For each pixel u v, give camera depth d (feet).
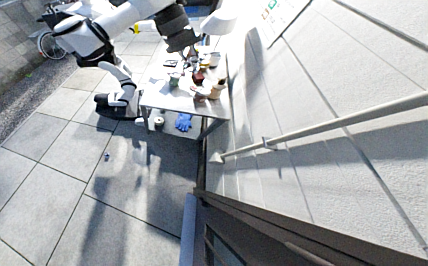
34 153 4.922
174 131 3.981
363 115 0.709
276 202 1.167
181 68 3.286
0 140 5.566
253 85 1.947
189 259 2.732
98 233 3.210
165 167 3.948
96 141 4.862
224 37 4.155
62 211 3.613
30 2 8.187
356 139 0.772
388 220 0.609
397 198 0.600
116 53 9.081
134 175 3.930
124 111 4.974
